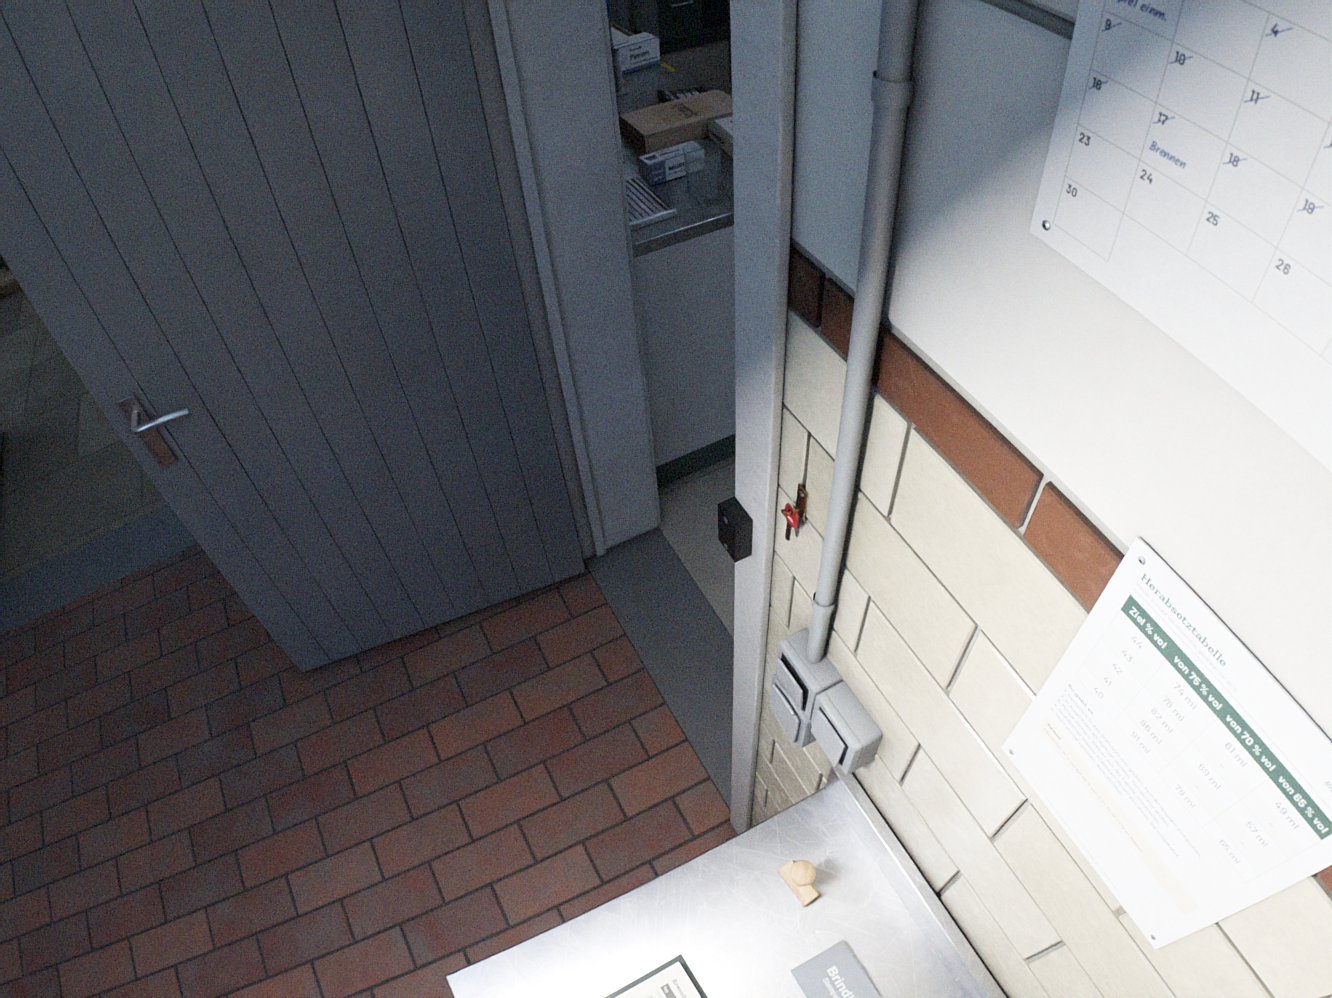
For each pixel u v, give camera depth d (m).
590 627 2.328
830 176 0.570
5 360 3.474
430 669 2.270
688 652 2.256
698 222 1.997
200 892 1.861
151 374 1.451
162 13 1.030
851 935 0.961
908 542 0.683
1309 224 0.266
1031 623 0.560
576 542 2.327
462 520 2.087
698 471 2.672
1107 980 0.615
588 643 2.295
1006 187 0.420
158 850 1.933
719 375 2.411
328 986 1.713
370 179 1.374
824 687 0.936
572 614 2.362
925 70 0.434
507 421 1.916
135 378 1.444
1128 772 0.504
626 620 2.335
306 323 1.524
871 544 0.748
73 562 2.602
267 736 2.152
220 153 1.226
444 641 2.326
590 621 2.341
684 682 2.199
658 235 1.970
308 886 1.876
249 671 2.290
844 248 0.595
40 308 1.258
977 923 0.839
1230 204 0.296
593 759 2.073
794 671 0.966
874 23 0.452
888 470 0.668
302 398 1.640
